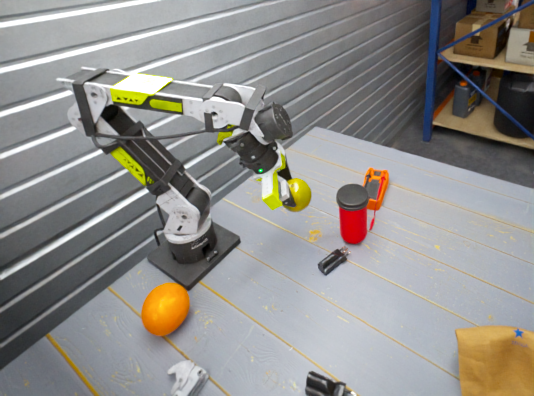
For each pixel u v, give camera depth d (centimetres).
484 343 53.2
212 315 65.0
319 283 70.0
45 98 77.8
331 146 115.2
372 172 96.7
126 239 99.4
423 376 54.8
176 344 60.8
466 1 357.4
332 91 176.5
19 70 73.0
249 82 127.6
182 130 107.8
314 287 69.3
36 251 83.2
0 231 76.2
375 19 199.2
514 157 239.1
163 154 70.1
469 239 78.3
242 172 133.8
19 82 73.3
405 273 71.2
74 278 90.0
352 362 56.9
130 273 74.1
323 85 168.1
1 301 78.7
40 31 74.5
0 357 80.8
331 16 162.5
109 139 64.0
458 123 255.0
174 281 71.9
